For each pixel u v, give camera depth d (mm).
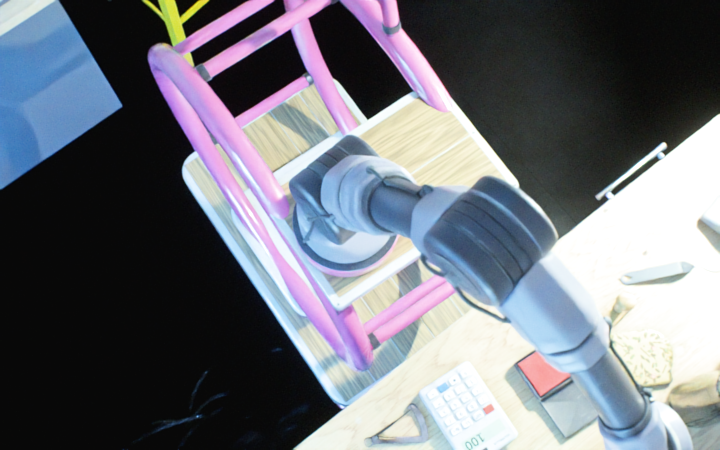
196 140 2237
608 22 2797
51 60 2264
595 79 2741
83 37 2818
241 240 2414
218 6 2841
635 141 2680
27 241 2628
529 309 974
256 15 2829
